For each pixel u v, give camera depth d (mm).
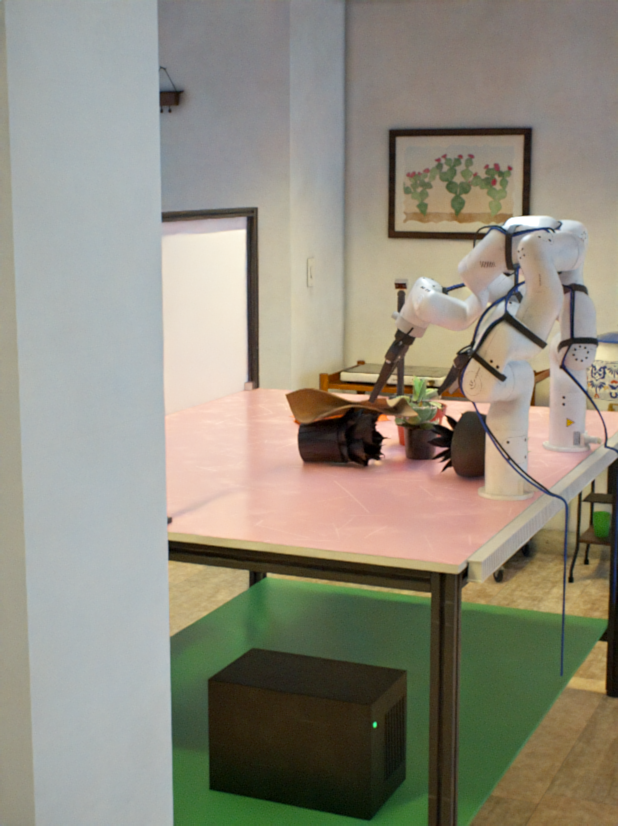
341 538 2797
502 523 2914
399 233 6019
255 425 4039
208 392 4452
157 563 856
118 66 777
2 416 717
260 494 3178
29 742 744
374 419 3510
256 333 4678
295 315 5709
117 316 794
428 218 5963
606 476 5845
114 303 790
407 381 5617
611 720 4165
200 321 4369
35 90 706
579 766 3843
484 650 4078
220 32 5592
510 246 3047
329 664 3207
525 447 3125
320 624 4313
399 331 3365
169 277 4170
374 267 6108
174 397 4248
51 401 738
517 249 2989
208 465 3492
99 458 786
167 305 4170
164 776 883
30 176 707
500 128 5772
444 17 5809
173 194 5791
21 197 701
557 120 5691
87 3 744
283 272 5649
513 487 3122
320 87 5787
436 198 5935
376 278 6112
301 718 3035
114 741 823
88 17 746
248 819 3017
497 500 3118
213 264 4424
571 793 3677
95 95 757
